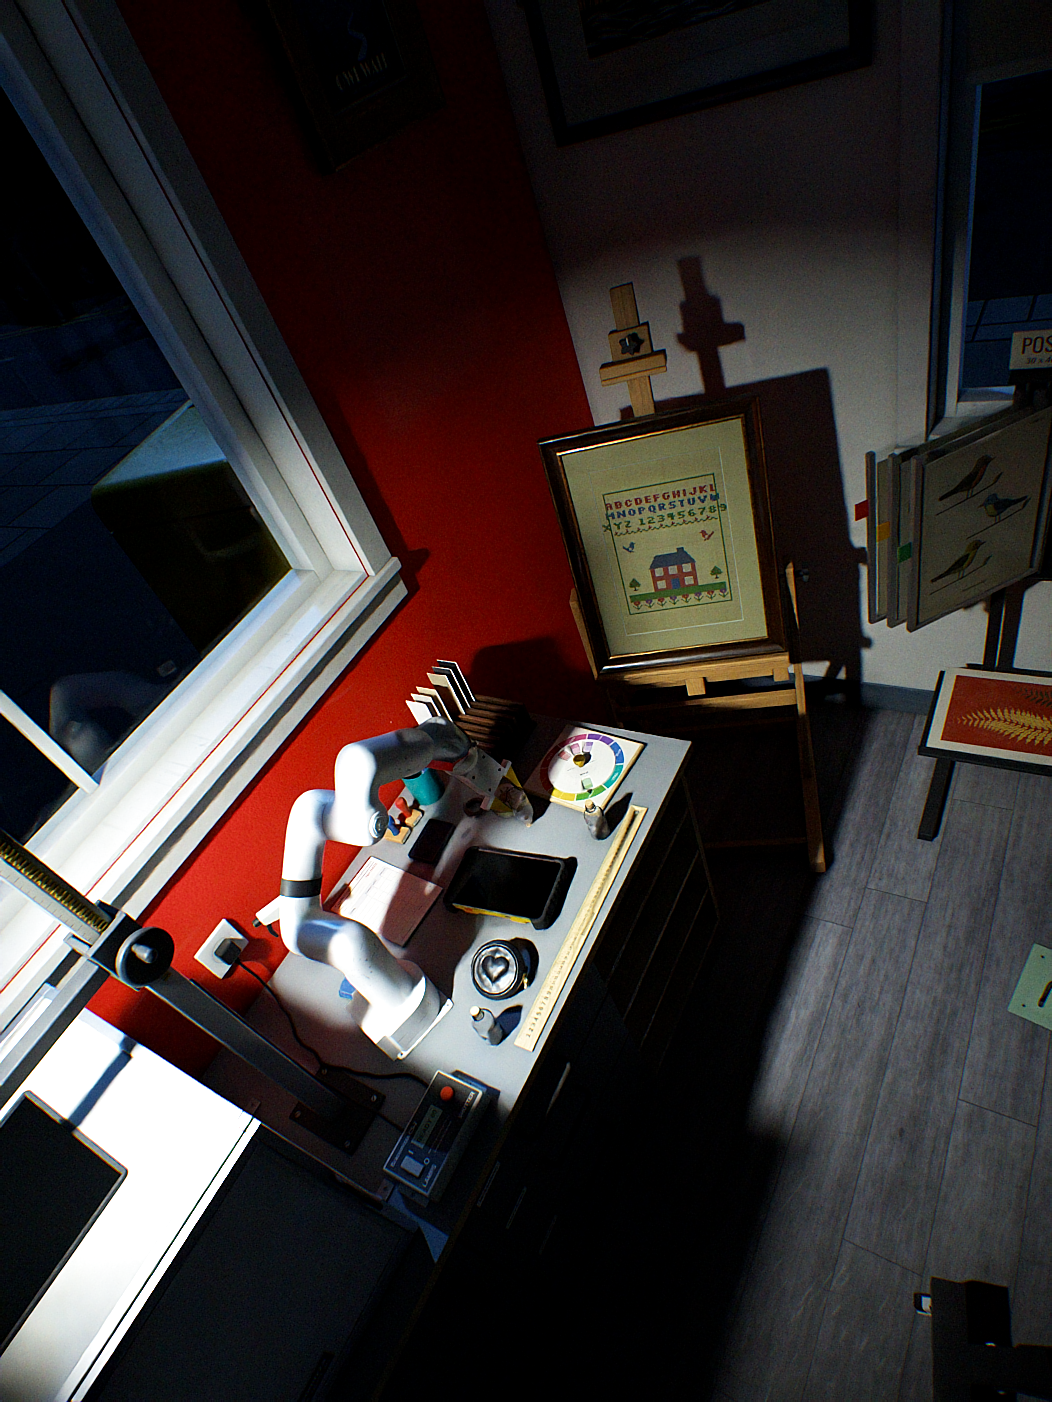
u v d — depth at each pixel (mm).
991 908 2058
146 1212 861
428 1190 1187
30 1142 1141
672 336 2015
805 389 1954
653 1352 1651
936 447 1627
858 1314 1592
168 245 1246
